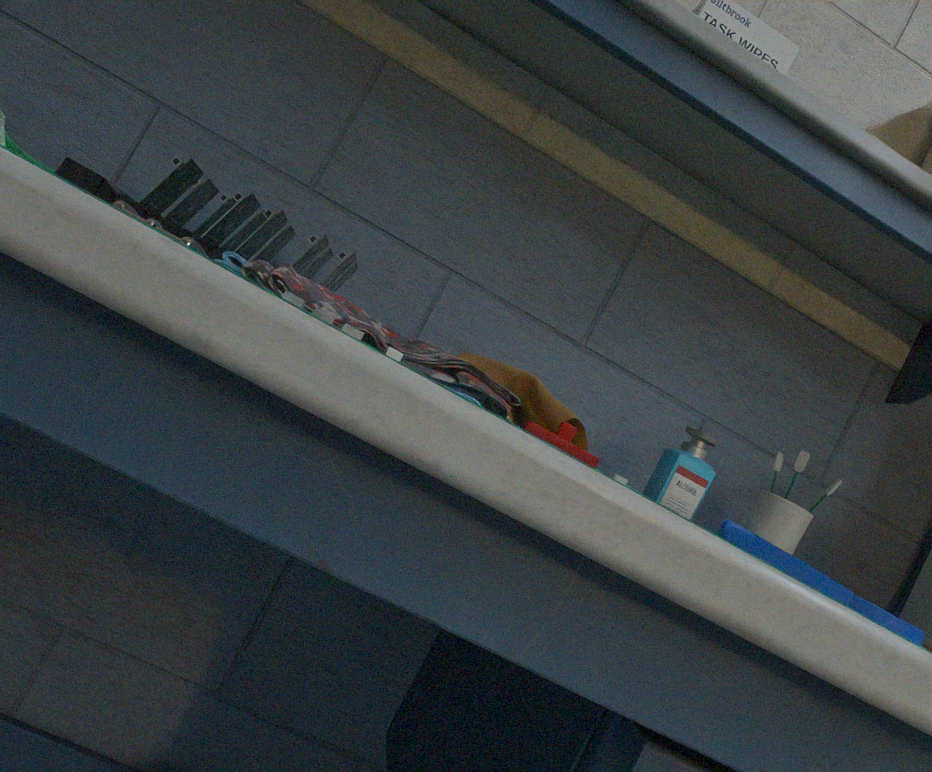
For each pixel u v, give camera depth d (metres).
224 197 0.847
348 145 0.990
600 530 0.306
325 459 0.322
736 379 1.095
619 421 1.064
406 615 1.012
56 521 0.931
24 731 0.898
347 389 0.287
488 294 1.027
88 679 0.940
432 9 0.997
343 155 0.989
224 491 0.315
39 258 0.267
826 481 1.124
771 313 1.104
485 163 1.024
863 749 0.372
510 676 0.578
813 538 1.121
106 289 0.271
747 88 0.811
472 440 0.296
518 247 1.034
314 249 0.807
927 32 1.145
